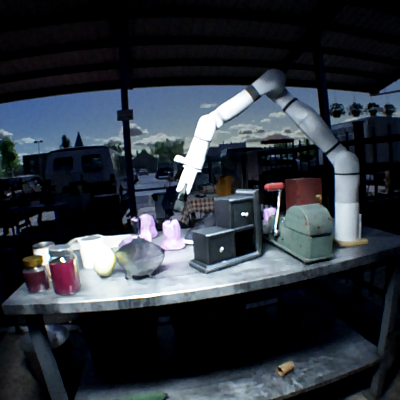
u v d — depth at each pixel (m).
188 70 8.646
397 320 1.317
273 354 1.096
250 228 0.905
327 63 8.666
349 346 1.054
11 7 4.618
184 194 1.036
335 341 1.112
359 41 7.269
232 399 0.856
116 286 0.742
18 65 6.624
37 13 4.968
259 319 1.351
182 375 1.010
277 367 0.965
